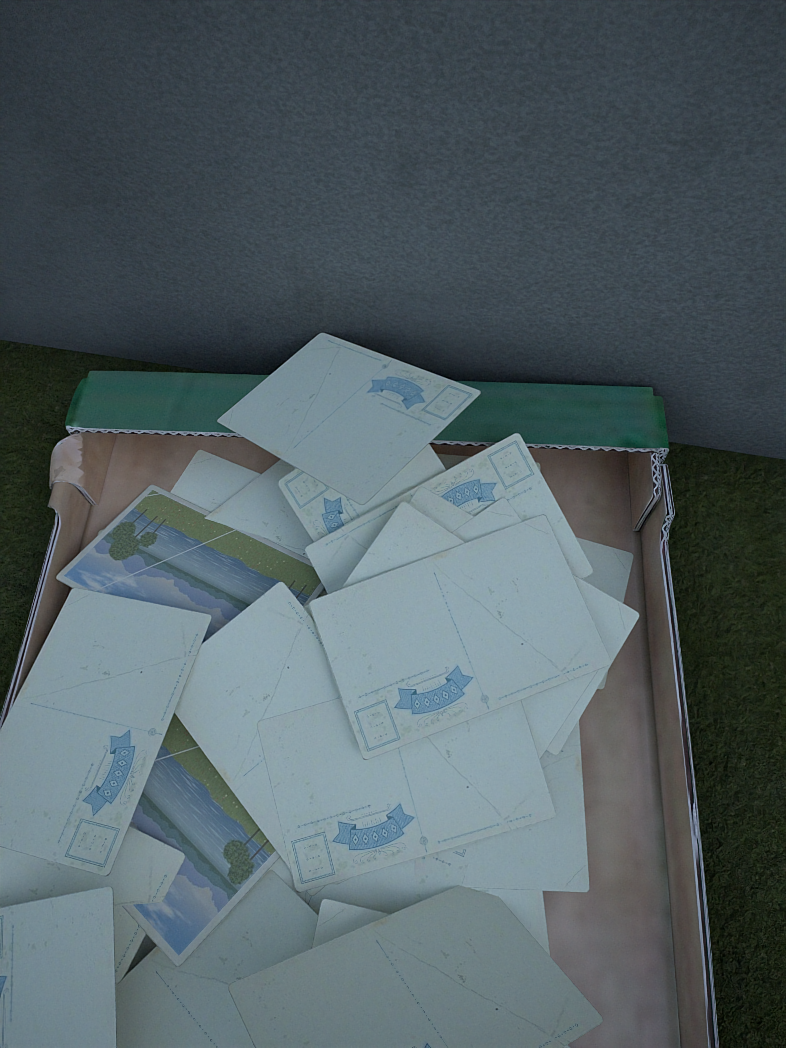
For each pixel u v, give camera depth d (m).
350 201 0.402
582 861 0.408
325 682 0.430
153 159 0.403
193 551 0.487
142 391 0.490
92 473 0.503
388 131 0.361
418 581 0.435
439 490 0.451
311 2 0.315
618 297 0.423
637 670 0.459
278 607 0.440
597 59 0.312
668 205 0.366
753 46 0.296
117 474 0.525
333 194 0.400
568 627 0.425
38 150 0.412
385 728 0.413
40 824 0.391
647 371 0.472
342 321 0.487
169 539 0.492
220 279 0.475
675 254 0.390
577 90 0.325
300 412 0.452
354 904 0.404
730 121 0.324
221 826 0.417
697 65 0.306
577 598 0.429
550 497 0.443
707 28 0.293
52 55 0.360
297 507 0.472
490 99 0.337
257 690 0.430
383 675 0.421
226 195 0.415
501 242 0.406
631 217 0.376
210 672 0.433
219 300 0.493
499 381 0.509
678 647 0.431
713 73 0.308
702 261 0.391
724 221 0.367
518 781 0.416
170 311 0.513
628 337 0.449
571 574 0.433
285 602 0.440
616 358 0.467
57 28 0.347
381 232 0.416
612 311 0.434
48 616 0.463
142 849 0.404
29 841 0.387
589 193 0.369
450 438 0.464
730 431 0.507
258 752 0.423
